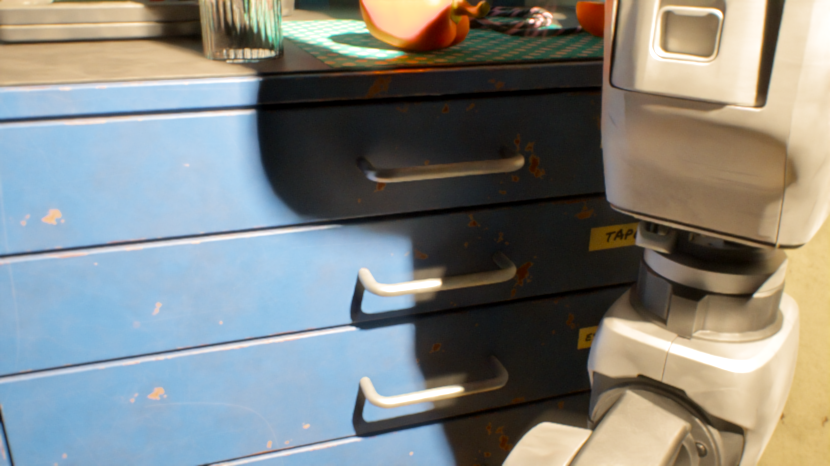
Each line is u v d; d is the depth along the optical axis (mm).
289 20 824
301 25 776
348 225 583
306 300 595
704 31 357
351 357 628
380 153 568
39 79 487
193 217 540
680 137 375
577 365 715
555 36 723
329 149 554
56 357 546
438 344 653
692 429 449
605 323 473
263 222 559
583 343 707
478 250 630
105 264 532
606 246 672
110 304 544
